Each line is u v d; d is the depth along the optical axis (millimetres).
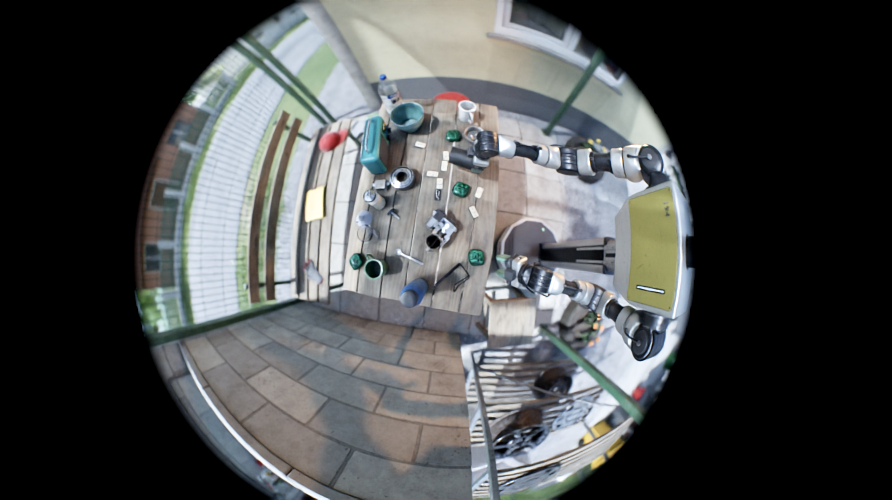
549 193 1323
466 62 851
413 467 302
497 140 441
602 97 502
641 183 970
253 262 932
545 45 378
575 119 1003
